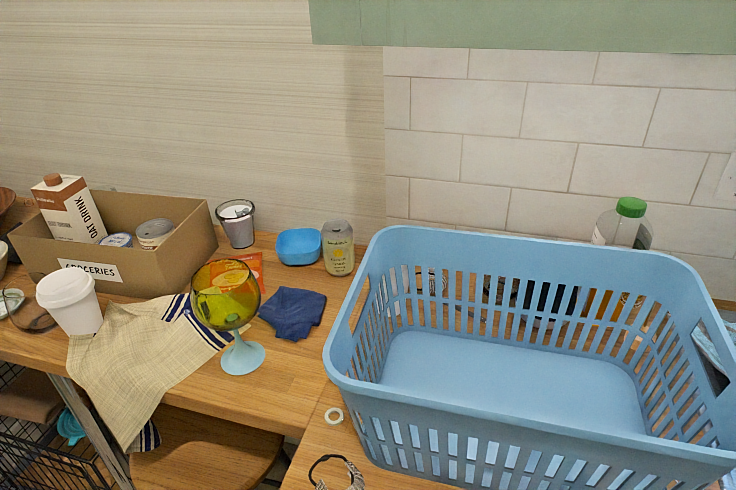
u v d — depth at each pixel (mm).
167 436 988
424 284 808
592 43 460
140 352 834
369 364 716
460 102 842
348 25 518
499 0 463
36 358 848
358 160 979
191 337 854
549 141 834
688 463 459
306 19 849
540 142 840
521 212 926
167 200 1065
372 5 500
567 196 881
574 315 760
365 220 1059
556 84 779
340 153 982
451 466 646
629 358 792
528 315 782
